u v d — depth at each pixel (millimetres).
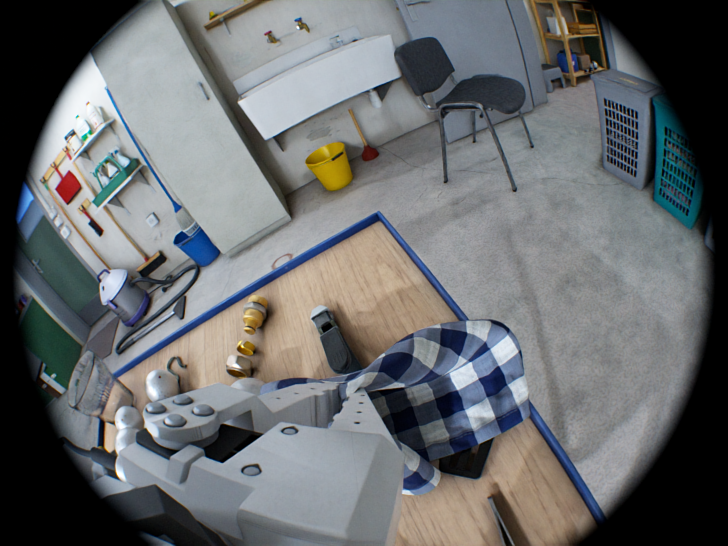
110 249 2046
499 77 1457
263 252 1971
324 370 256
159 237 2196
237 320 340
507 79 1420
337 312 295
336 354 218
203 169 1652
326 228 1880
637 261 948
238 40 1579
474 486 153
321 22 1685
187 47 1182
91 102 1330
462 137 2052
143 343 1855
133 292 1989
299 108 1582
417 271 293
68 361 2042
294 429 75
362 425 90
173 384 277
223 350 316
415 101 2283
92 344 2253
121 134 1609
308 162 2107
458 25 1513
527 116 2014
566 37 1821
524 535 114
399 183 1929
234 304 362
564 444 692
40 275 1916
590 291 985
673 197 903
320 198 2162
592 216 1198
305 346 281
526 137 1817
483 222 1444
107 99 1393
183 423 60
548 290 1074
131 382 340
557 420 756
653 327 756
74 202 1673
